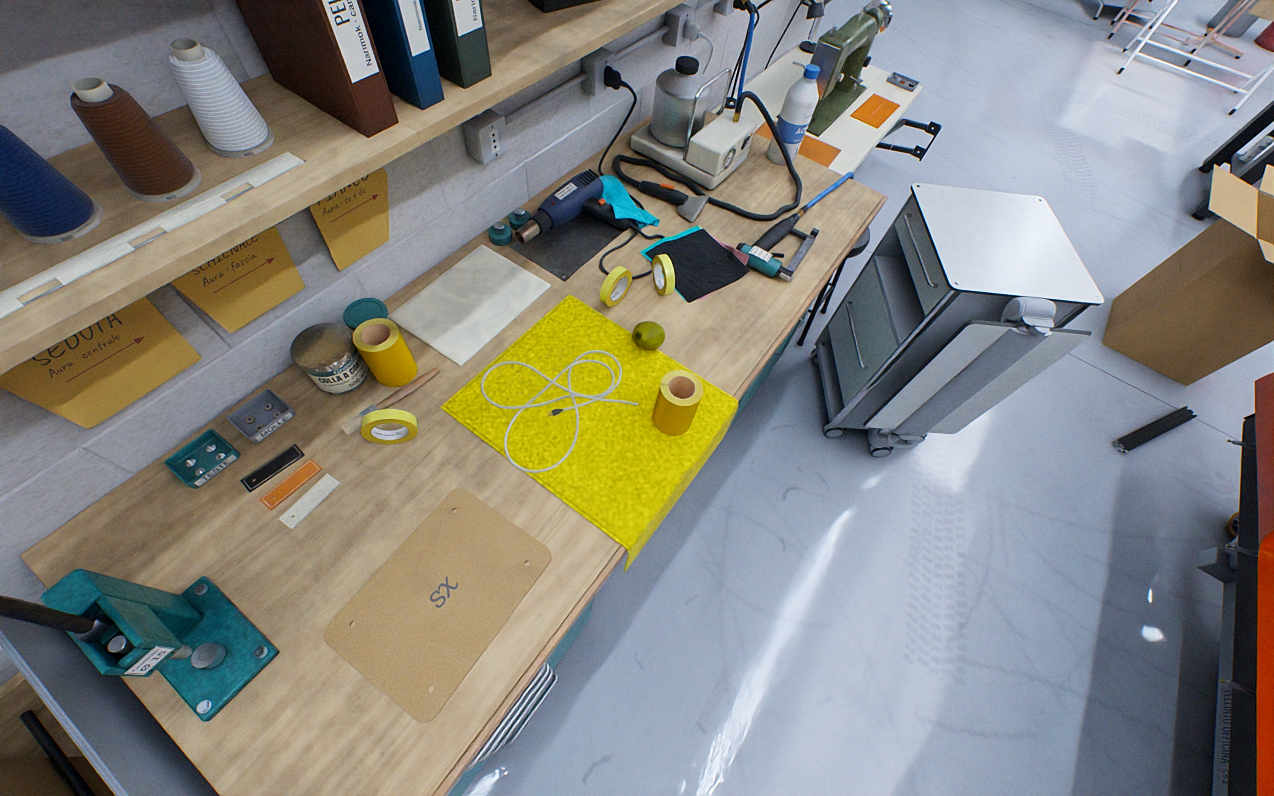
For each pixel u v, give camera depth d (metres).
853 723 1.550
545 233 1.239
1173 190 3.282
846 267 2.614
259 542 0.813
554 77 1.144
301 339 0.904
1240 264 2.004
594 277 1.180
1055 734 1.585
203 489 0.848
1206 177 3.404
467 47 0.680
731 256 1.234
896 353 1.572
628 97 1.420
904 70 3.804
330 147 0.622
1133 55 4.031
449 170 1.046
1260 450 1.579
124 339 0.704
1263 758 1.140
